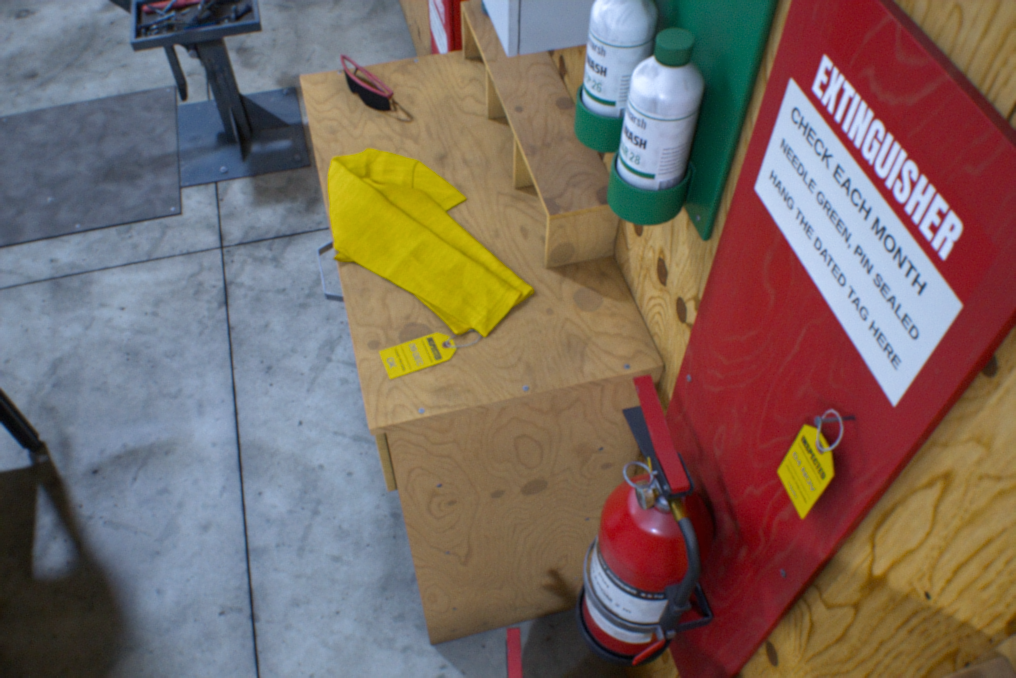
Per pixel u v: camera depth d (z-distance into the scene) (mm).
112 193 2657
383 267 1233
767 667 998
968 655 608
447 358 1137
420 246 1252
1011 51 460
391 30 3180
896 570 685
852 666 790
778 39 698
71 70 3065
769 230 753
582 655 1798
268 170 2712
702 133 851
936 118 517
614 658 1229
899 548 675
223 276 2453
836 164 632
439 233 1277
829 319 687
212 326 2343
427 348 1148
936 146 522
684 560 974
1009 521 540
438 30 1815
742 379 872
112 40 3173
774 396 810
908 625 682
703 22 800
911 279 574
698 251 946
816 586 832
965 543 590
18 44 3179
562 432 1209
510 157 1381
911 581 667
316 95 1483
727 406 924
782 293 754
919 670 677
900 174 562
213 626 1844
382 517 1992
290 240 2537
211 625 1845
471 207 1313
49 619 1853
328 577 1907
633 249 1159
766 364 813
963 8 488
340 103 1469
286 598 1880
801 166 680
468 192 1333
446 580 1543
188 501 2025
